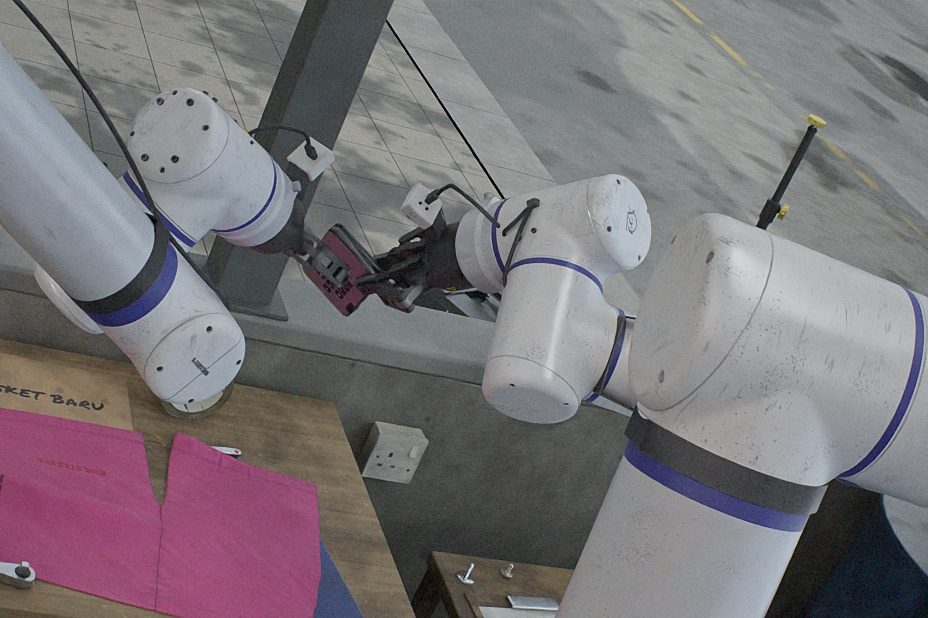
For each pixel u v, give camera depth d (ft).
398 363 7.745
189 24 19.840
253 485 6.724
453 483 8.297
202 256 7.634
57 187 3.931
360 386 7.772
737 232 3.073
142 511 6.218
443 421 8.045
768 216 10.791
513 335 4.912
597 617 3.168
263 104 18.369
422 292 5.557
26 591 5.535
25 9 3.708
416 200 5.377
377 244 16.155
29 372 6.756
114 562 5.881
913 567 8.039
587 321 4.950
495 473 8.344
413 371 7.811
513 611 7.575
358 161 17.982
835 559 9.582
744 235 3.075
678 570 3.087
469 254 5.325
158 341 4.413
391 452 7.925
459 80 22.351
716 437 3.061
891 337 3.064
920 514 8.741
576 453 8.434
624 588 3.135
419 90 21.200
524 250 5.088
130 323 4.342
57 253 4.075
